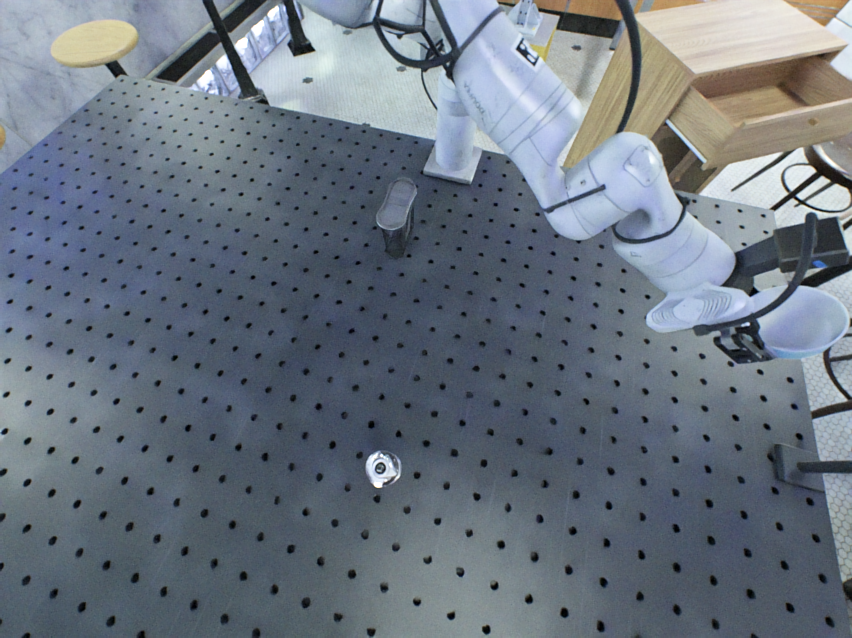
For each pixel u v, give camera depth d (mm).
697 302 344
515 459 556
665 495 532
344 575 490
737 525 514
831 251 292
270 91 2405
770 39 1116
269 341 651
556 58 2565
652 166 274
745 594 477
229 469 552
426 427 579
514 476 556
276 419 587
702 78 1141
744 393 601
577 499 530
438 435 573
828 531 510
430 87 2414
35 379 621
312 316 674
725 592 478
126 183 839
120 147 903
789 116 975
